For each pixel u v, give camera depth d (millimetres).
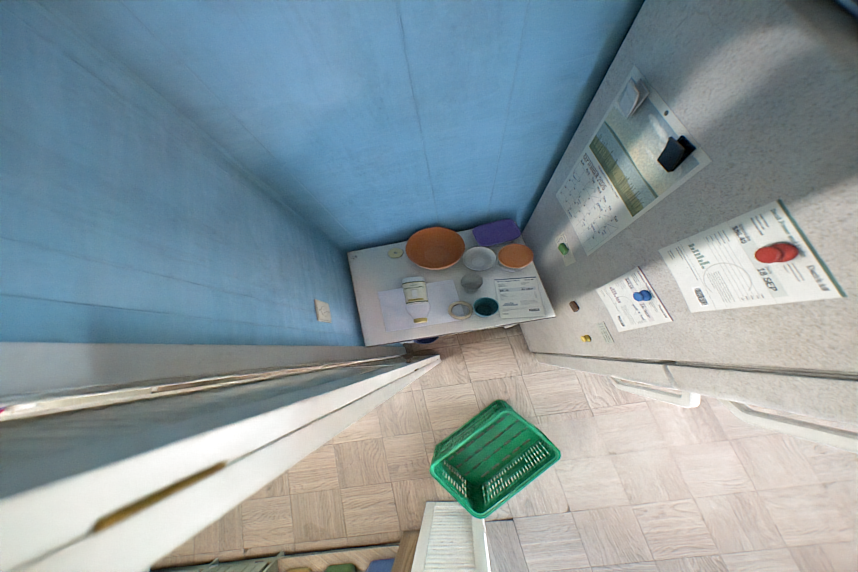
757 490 1455
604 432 1609
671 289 520
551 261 1020
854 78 250
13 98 297
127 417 251
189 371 382
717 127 367
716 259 418
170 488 134
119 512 114
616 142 541
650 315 594
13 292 256
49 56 341
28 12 334
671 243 490
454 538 1280
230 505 161
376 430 1753
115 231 355
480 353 1815
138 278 365
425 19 425
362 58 465
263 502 1709
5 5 314
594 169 628
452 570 1100
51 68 340
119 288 340
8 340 245
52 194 305
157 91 467
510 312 1040
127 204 380
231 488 165
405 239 1214
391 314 1095
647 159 484
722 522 1435
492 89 560
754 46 308
